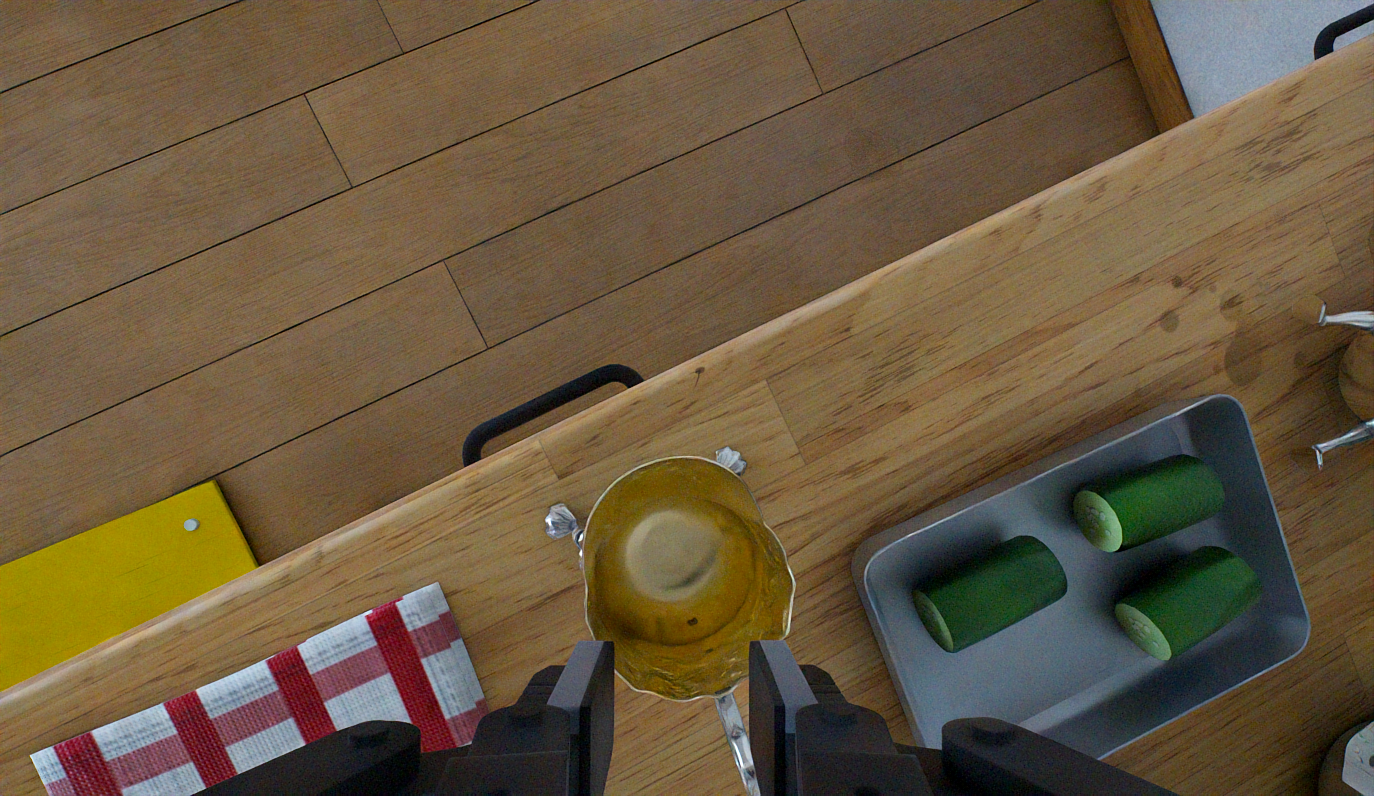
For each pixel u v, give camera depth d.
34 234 0.980
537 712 0.091
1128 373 0.338
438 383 1.080
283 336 1.040
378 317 1.061
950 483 0.325
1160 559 0.343
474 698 0.292
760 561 0.254
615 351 1.123
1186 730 0.353
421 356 1.074
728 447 0.306
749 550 0.274
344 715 0.282
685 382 0.302
